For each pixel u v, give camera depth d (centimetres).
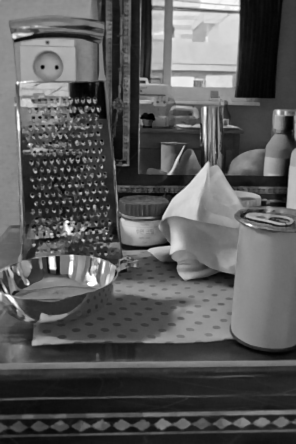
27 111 45.9
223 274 52.4
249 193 64.5
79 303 37.0
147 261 56.2
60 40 66.8
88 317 41.3
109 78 66.8
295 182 63.9
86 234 49.5
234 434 36.2
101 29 47.5
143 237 61.1
